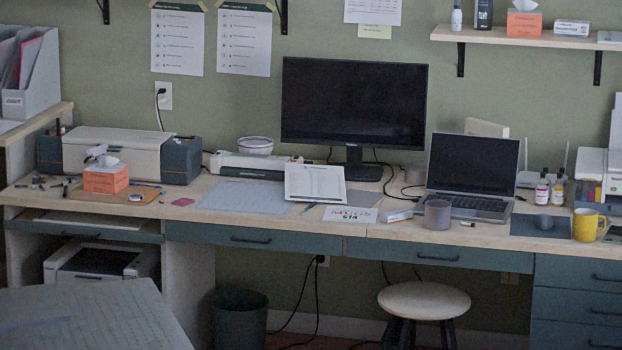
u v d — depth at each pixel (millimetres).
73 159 4812
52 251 5051
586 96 4842
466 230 4336
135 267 4667
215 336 4947
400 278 5200
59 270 4703
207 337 5144
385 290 4566
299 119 4881
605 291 4231
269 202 4583
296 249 4423
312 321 5319
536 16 4624
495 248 4270
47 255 5007
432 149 4681
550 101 4876
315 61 4829
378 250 4360
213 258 5138
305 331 5338
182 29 5107
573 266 4231
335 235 4379
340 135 4867
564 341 4308
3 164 5439
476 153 4639
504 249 4265
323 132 4876
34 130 4940
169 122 5228
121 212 4524
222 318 4880
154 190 4682
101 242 4912
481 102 4933
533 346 4336
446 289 4577
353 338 5301
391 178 4882
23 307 3475
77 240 4929
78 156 4805
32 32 5200
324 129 4873
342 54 4997
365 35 4955
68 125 4976
